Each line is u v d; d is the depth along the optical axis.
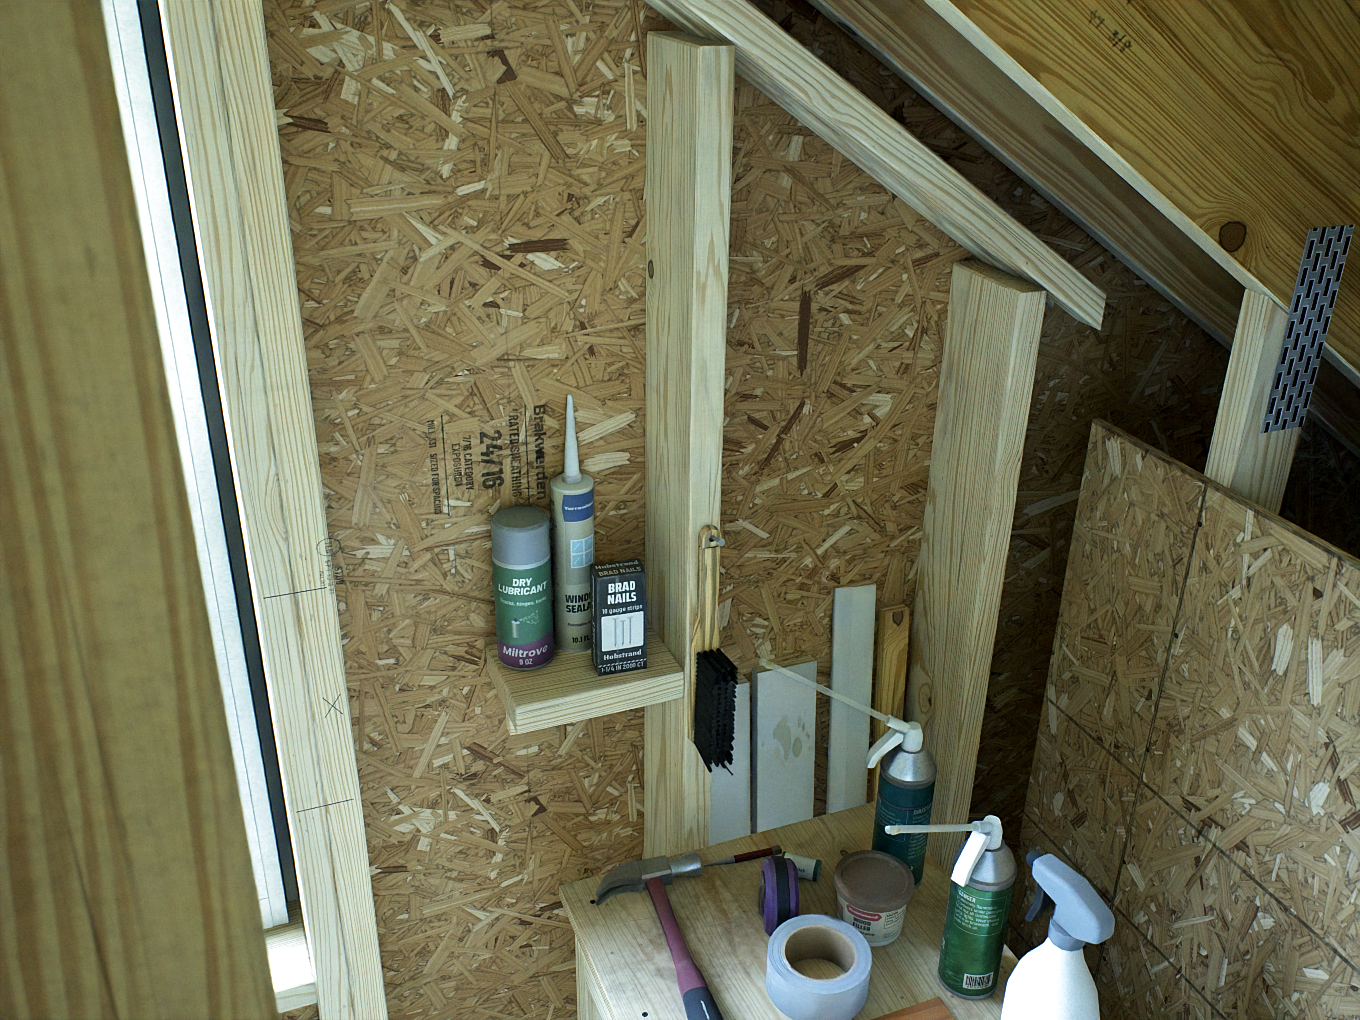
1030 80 1.046
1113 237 1.480
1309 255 1.247
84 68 0.178
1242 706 1.362
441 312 1.300
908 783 1.419
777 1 1.297
